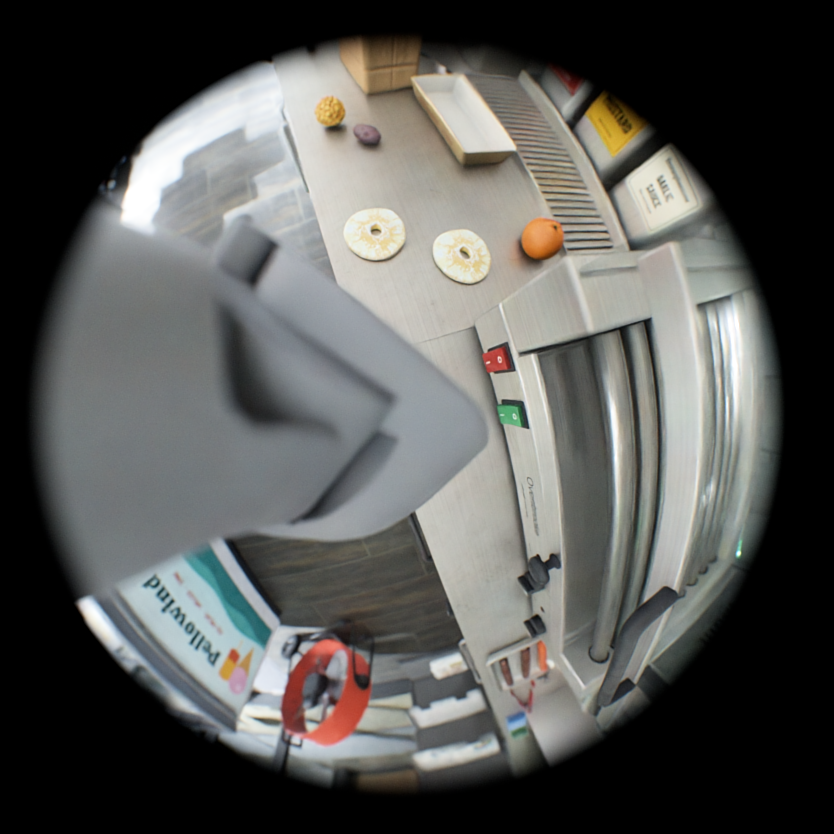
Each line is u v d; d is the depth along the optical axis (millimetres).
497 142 220
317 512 75
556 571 209
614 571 163
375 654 1444
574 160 229
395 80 189
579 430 198
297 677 1078
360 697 864
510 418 225
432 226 246
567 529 212
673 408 71
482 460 286
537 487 220
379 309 254
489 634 334
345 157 221
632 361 140
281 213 1027
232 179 949
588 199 241
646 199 180
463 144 227
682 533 71
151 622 512
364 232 232
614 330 127
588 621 246
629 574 175
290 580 1293
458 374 270
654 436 141
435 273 254
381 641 1425
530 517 254
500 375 231
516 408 208
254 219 1013
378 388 53
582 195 249
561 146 226
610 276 102
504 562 311
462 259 245
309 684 923
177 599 679
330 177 224
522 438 226
